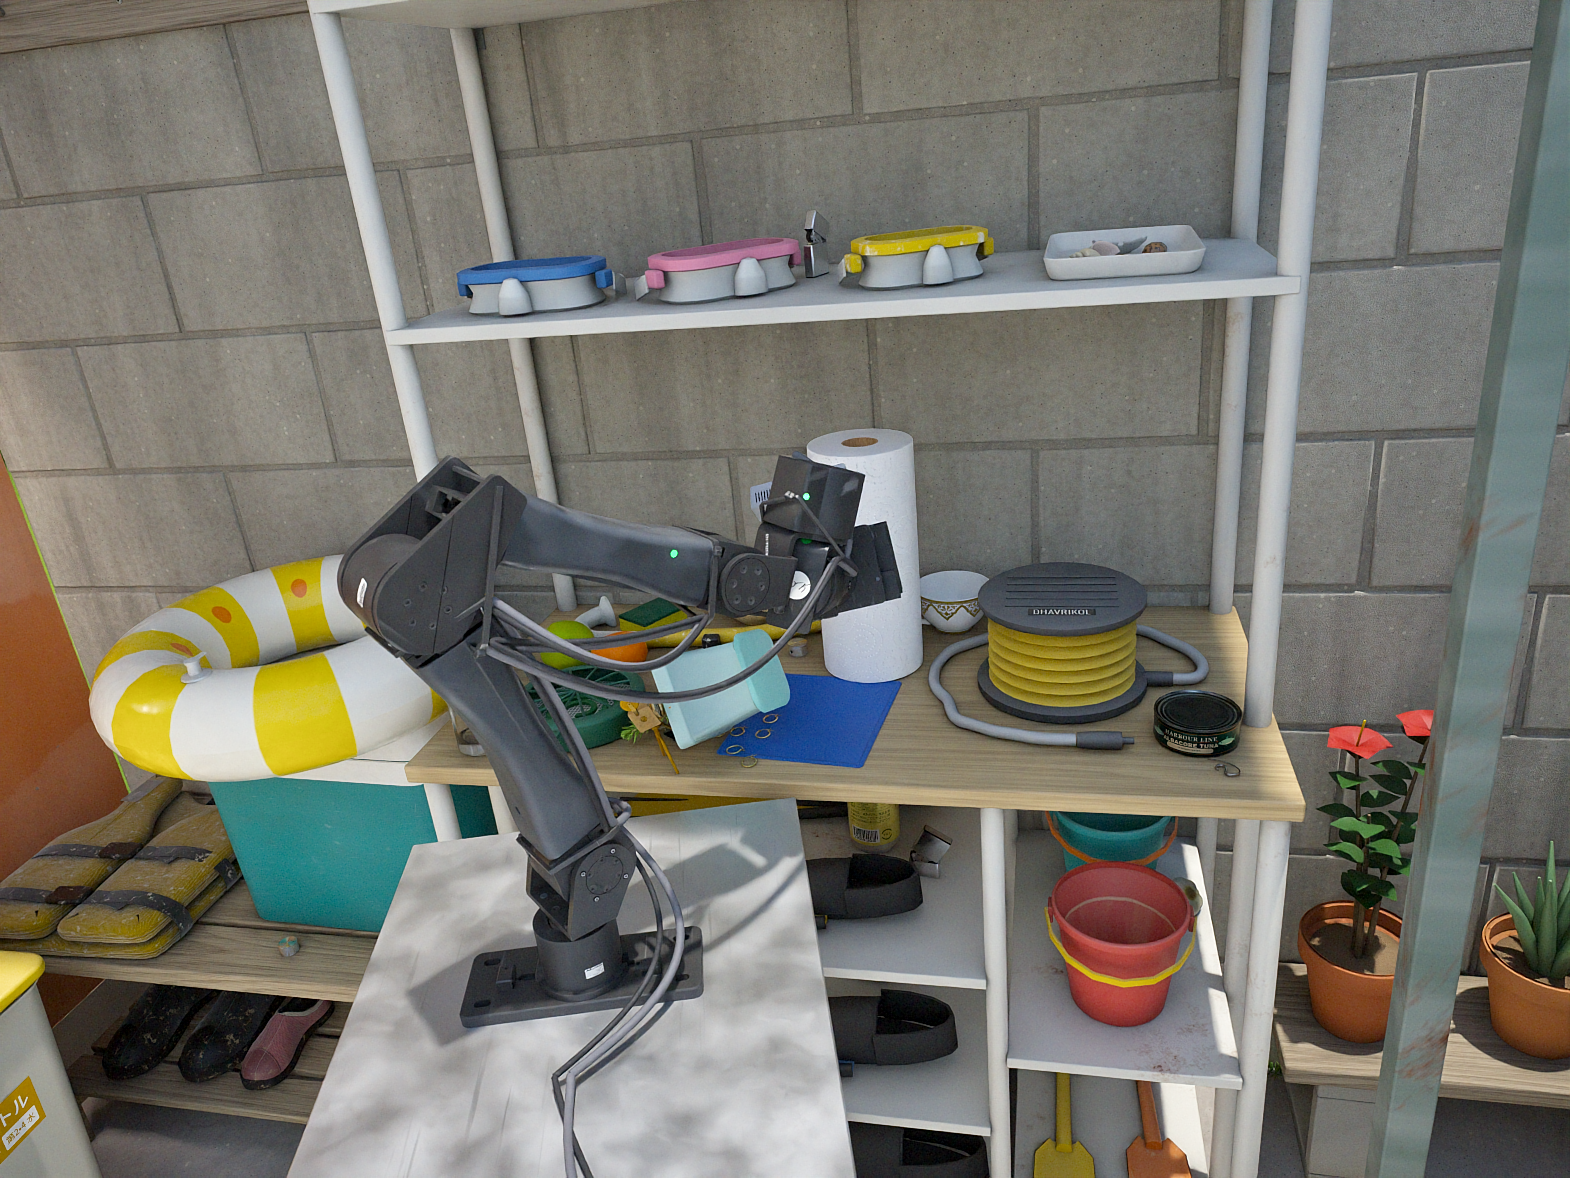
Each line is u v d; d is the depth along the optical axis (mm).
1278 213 1248
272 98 1441
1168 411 1359
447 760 1254
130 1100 1724
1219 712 1140
